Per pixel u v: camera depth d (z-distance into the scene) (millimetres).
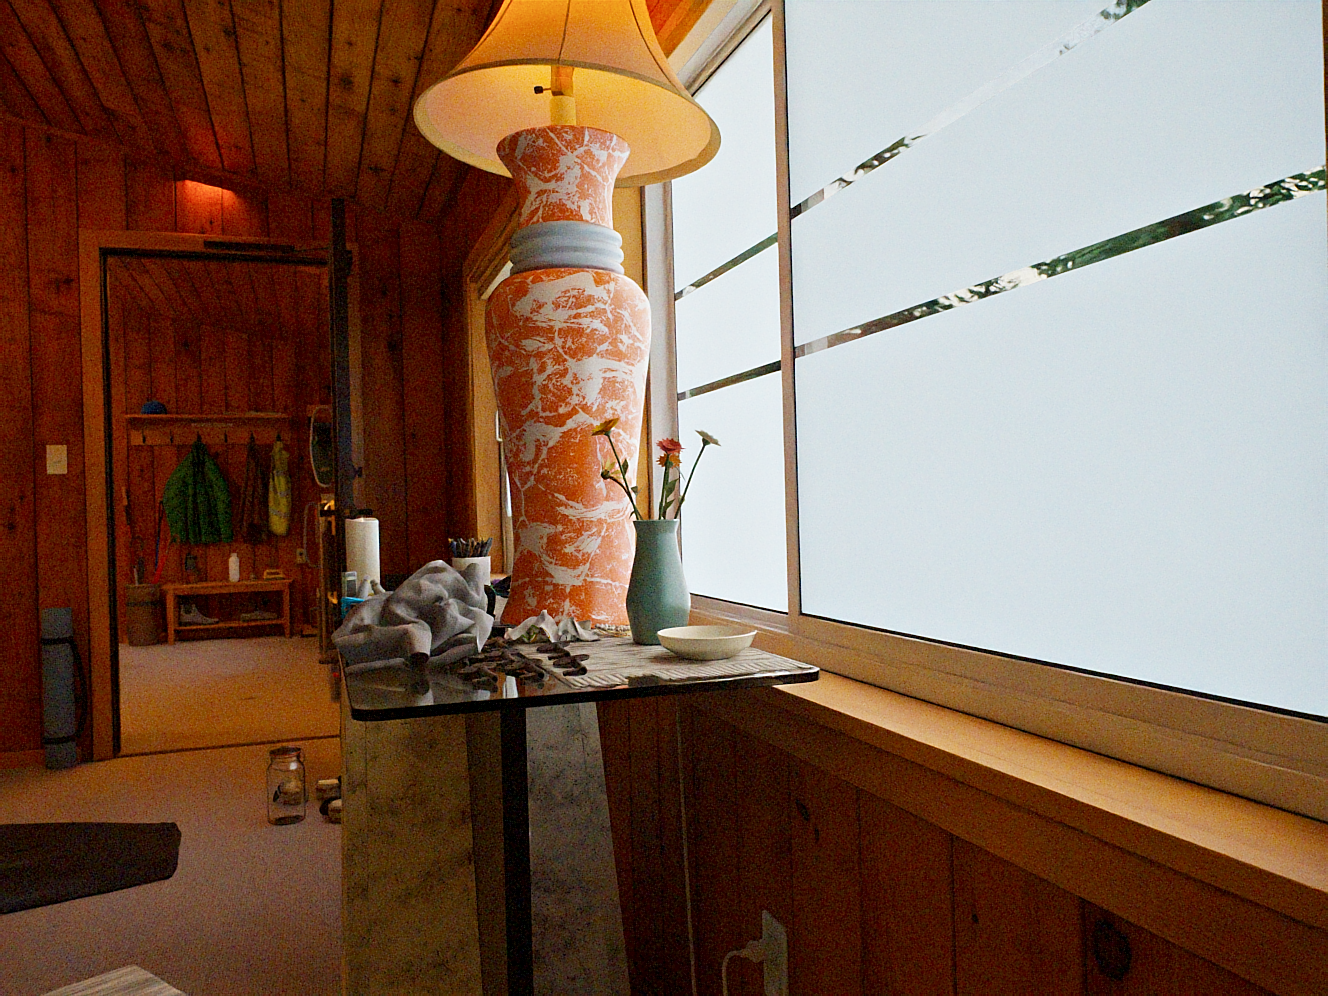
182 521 7938
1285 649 765
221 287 6604
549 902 1658
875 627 1321
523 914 1382
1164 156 860
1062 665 993
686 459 2070
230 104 3534
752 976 1463
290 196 4354
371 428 4453
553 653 1336
